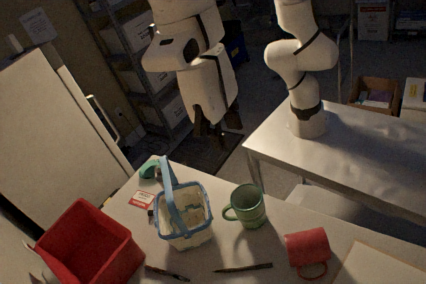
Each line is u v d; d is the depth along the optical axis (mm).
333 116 1074
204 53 376
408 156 807
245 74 3308
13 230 1034
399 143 858
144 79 2283
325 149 959
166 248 771
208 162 2317
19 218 1376
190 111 406
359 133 958
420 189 709
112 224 754
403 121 923
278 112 1212
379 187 768
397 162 807
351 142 940
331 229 650
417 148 815
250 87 3035
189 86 372
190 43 309
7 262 667
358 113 1037
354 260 568
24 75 1036
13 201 1096
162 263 736
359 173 832
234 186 869
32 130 1112
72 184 1319
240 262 669
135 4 2534
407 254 534
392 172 788
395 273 513
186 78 366
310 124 991
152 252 775
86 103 1293
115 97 2613
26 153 1109
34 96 1089
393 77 2361
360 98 1962
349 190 823
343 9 3308
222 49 366
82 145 1323
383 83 1879
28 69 1043
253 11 4154
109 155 1463
